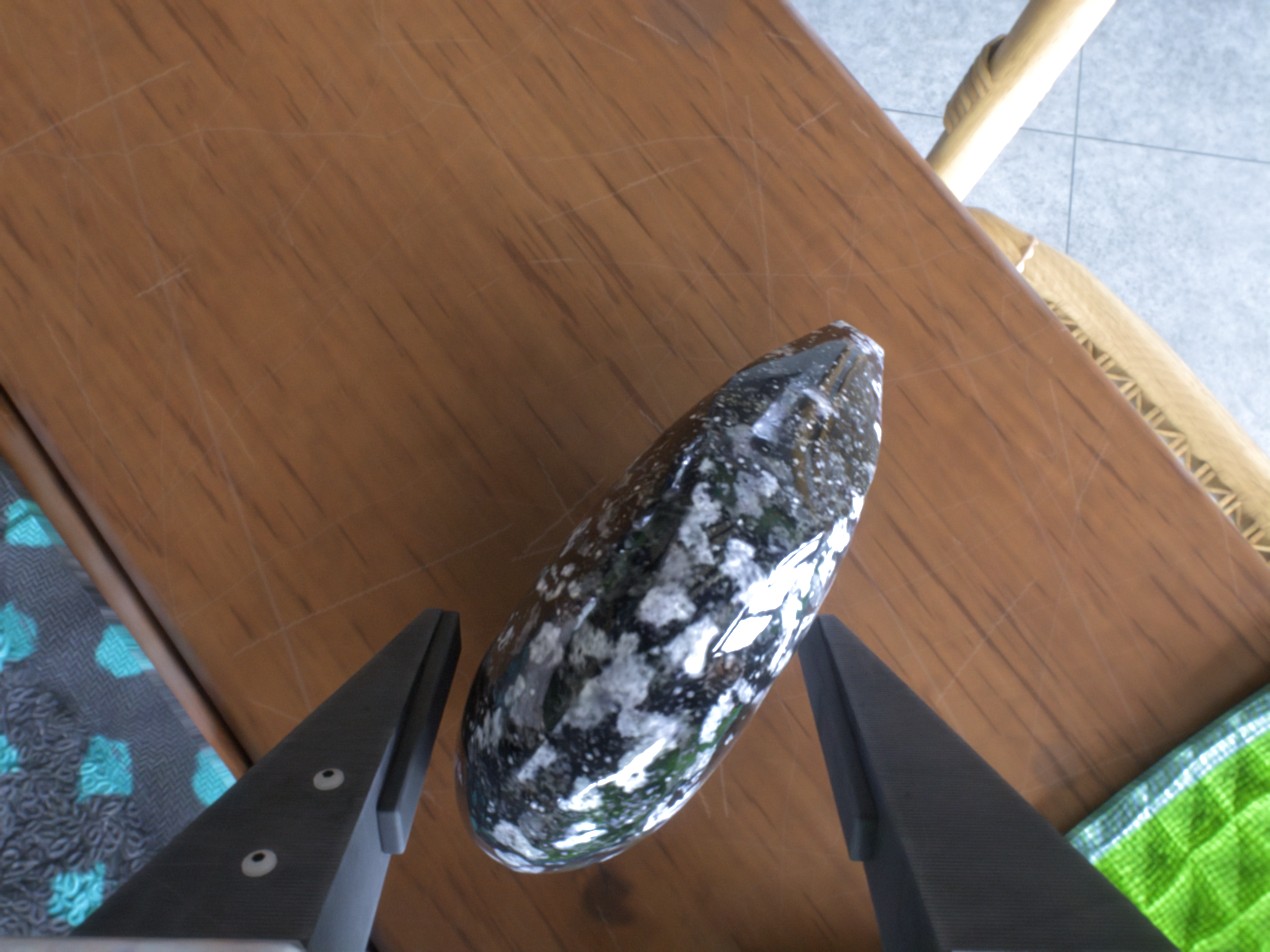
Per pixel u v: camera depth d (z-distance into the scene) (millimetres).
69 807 127
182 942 65
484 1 151
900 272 144
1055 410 141
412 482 138
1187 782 130
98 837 126
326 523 137
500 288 143
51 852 126
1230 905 128
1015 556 137
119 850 126
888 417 141
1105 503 139
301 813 80
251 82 148
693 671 82
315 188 145
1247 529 443
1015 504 139
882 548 137
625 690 81
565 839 88
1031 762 133
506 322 142
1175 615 136
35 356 141
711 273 144
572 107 148
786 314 143
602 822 87
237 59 149
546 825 87
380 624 135
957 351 142
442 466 139
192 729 130
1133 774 133
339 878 74
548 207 145
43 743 128
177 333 141
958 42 974
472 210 145
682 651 82
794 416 98
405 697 96
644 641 82
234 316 142
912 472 139
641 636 82
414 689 99
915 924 73
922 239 145
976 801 82
